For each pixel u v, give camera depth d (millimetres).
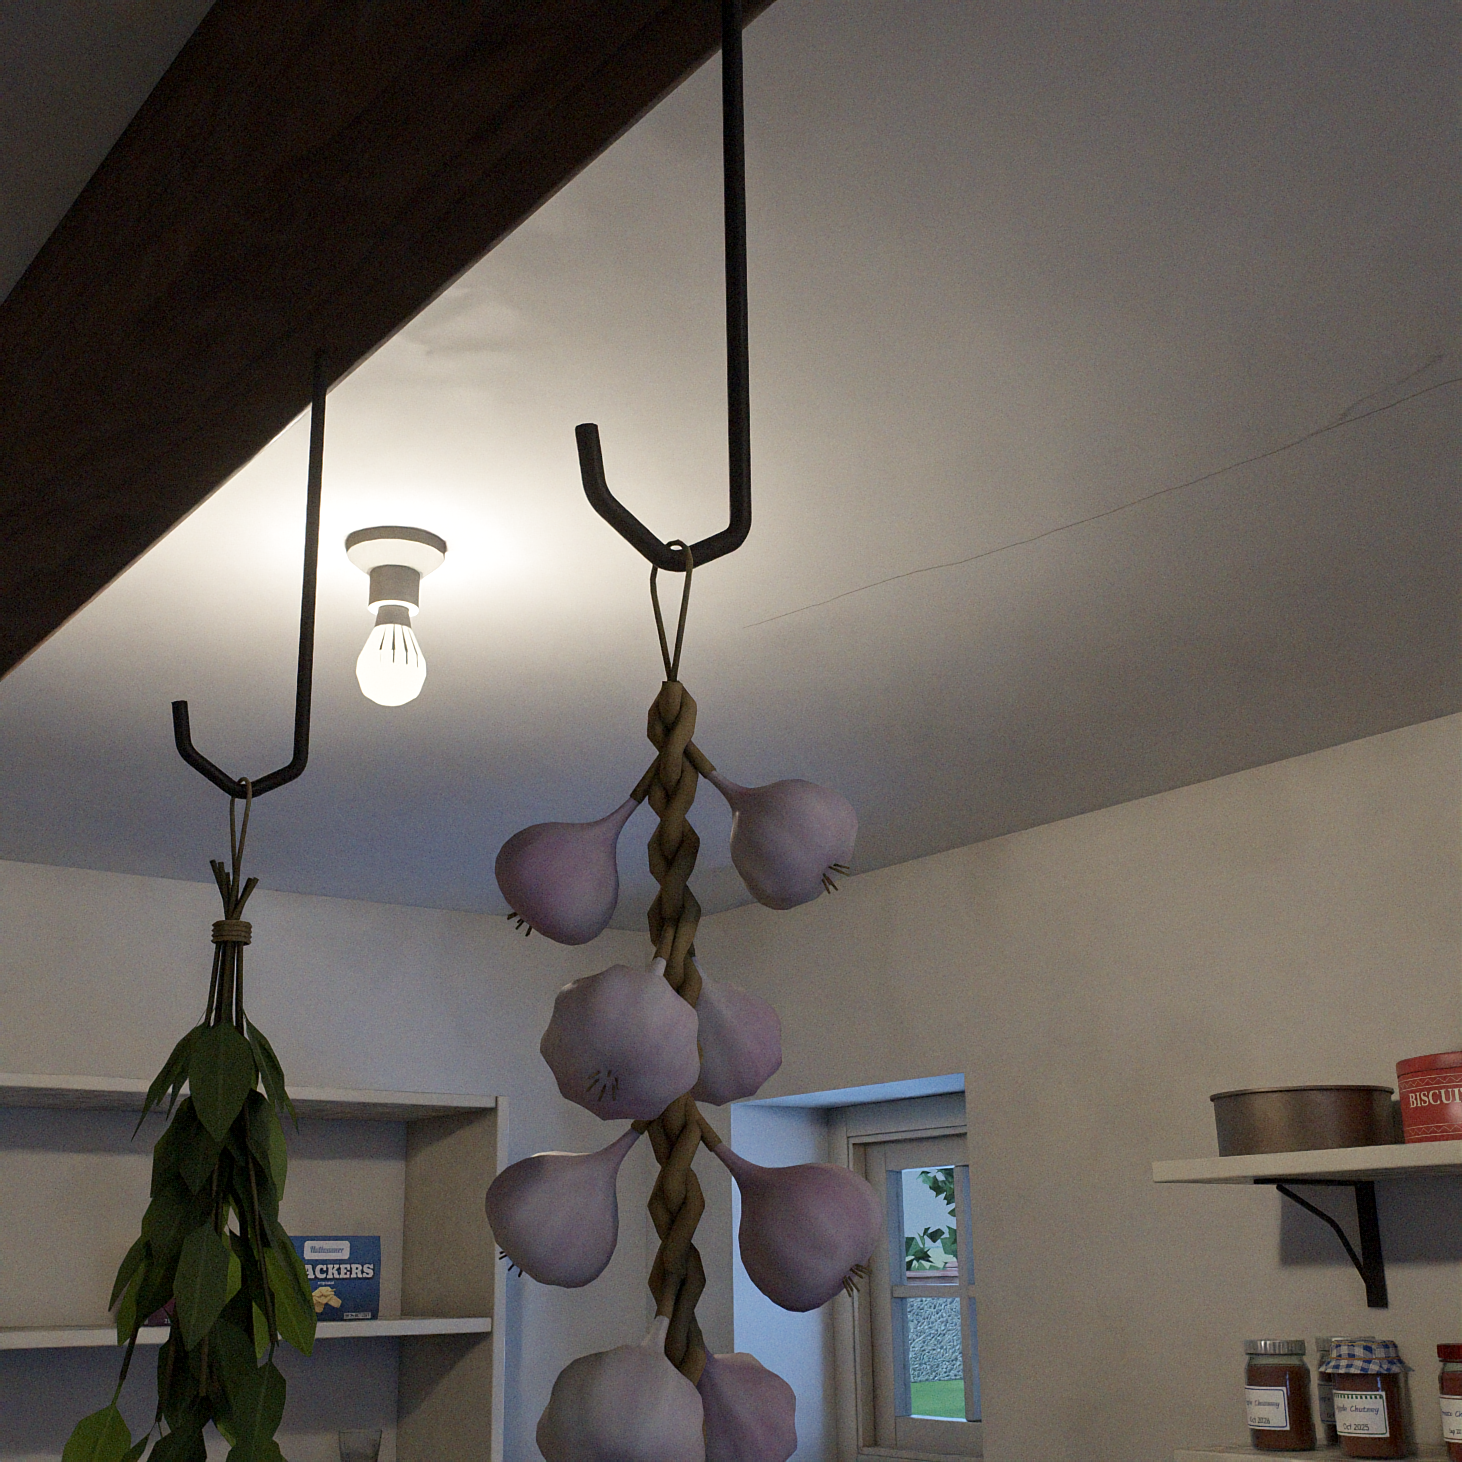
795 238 1187
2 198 1129
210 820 2663
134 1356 2834
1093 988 2638
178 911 3041
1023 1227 2675
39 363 1122
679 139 1081
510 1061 3345
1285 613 1885
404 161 823
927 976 2922
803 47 1002
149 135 1003
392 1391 3067
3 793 2499
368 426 1439
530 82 770
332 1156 3101
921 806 2647
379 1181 3140
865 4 968
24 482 1148
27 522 1207
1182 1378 2410
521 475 1532
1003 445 1490
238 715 2170
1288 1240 2313
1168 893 2554
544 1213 557
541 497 1576
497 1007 3356
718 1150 562
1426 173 1127
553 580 1764
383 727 2227
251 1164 846
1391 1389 1972
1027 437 1476
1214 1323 2383
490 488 1556
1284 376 1382
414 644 1635
